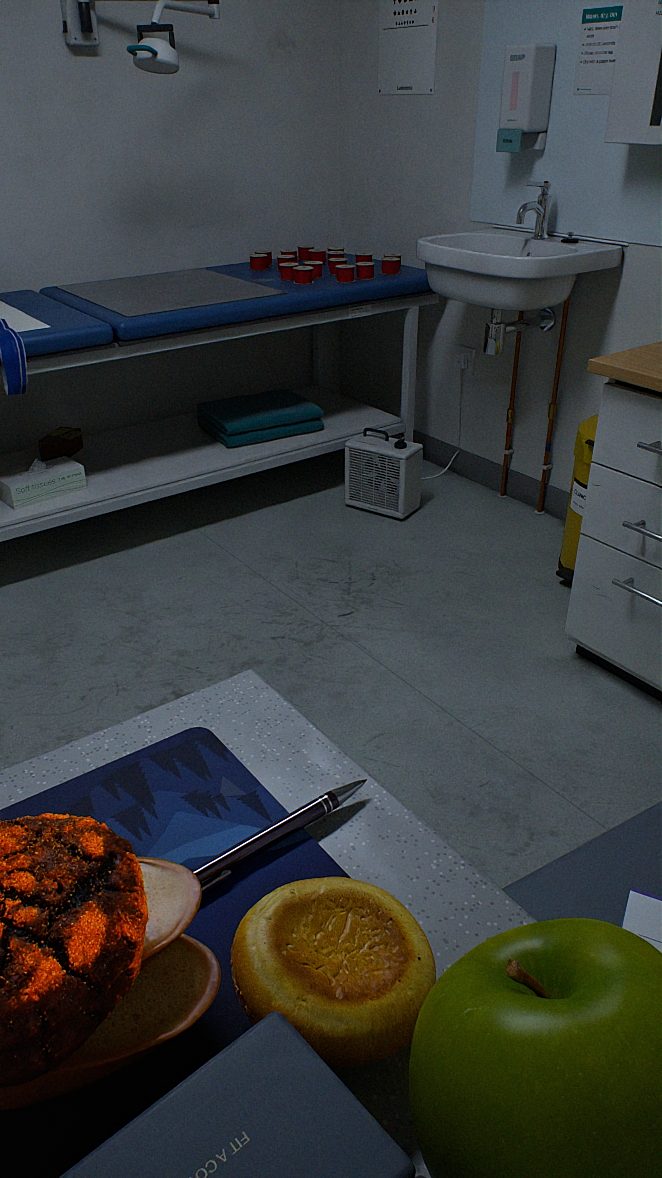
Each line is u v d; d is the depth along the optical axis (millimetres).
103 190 2687
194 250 2945
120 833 406
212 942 353
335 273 2780
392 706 1941
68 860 290
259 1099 235
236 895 374
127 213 2760
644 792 1696
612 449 1784
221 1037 317
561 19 2249
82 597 2378
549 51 2270
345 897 328
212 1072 242
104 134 2621
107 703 1960
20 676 2055
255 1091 237
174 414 3159
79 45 2450
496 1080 220
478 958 261
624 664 1939
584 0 2182
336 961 305
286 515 2833
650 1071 214
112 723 1897
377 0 2751
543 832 1606
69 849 296
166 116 2708
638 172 2206
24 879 280
